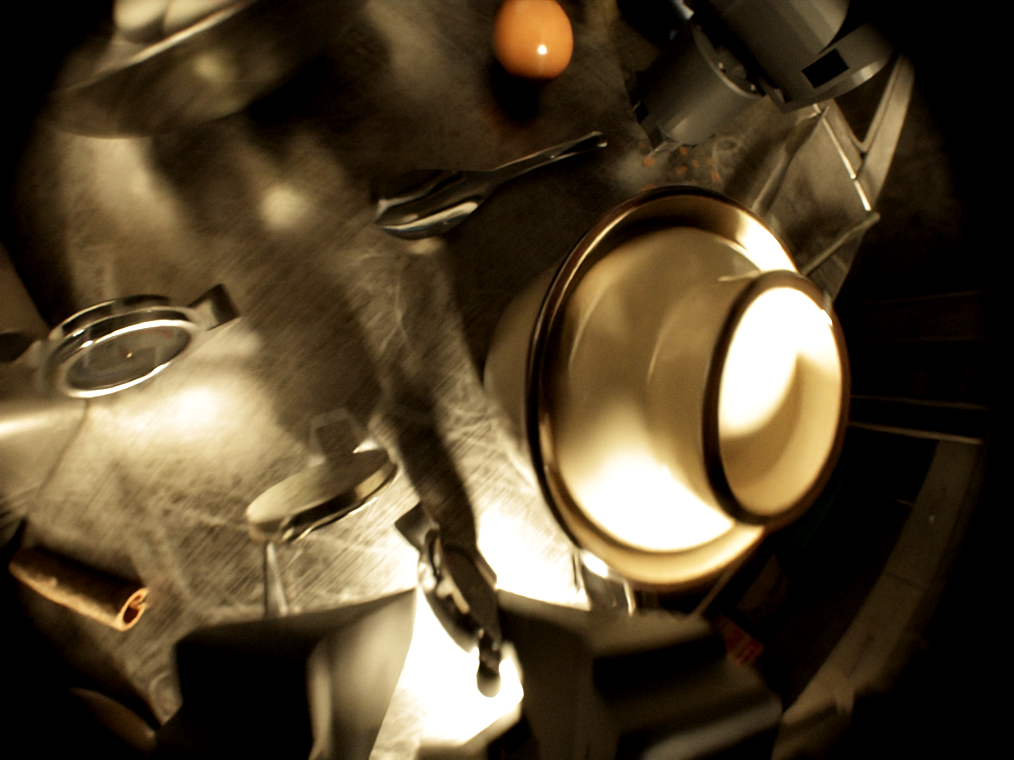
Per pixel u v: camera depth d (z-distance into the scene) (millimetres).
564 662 54
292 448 142
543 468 71
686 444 60
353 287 145
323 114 138
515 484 165
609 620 56
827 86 81
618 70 169
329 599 147
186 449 131
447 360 155
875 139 245
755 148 195
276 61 87
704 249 77
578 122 165
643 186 174
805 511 960
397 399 151
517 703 1053
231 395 135
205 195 128
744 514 57
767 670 770
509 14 119
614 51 168
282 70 93
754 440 74
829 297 217
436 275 153
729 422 71
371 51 140
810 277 210
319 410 144
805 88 88
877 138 247
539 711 62
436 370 154
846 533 973
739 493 72
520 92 157
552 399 79
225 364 134
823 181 215
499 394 107
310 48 93
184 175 125
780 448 76
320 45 96
